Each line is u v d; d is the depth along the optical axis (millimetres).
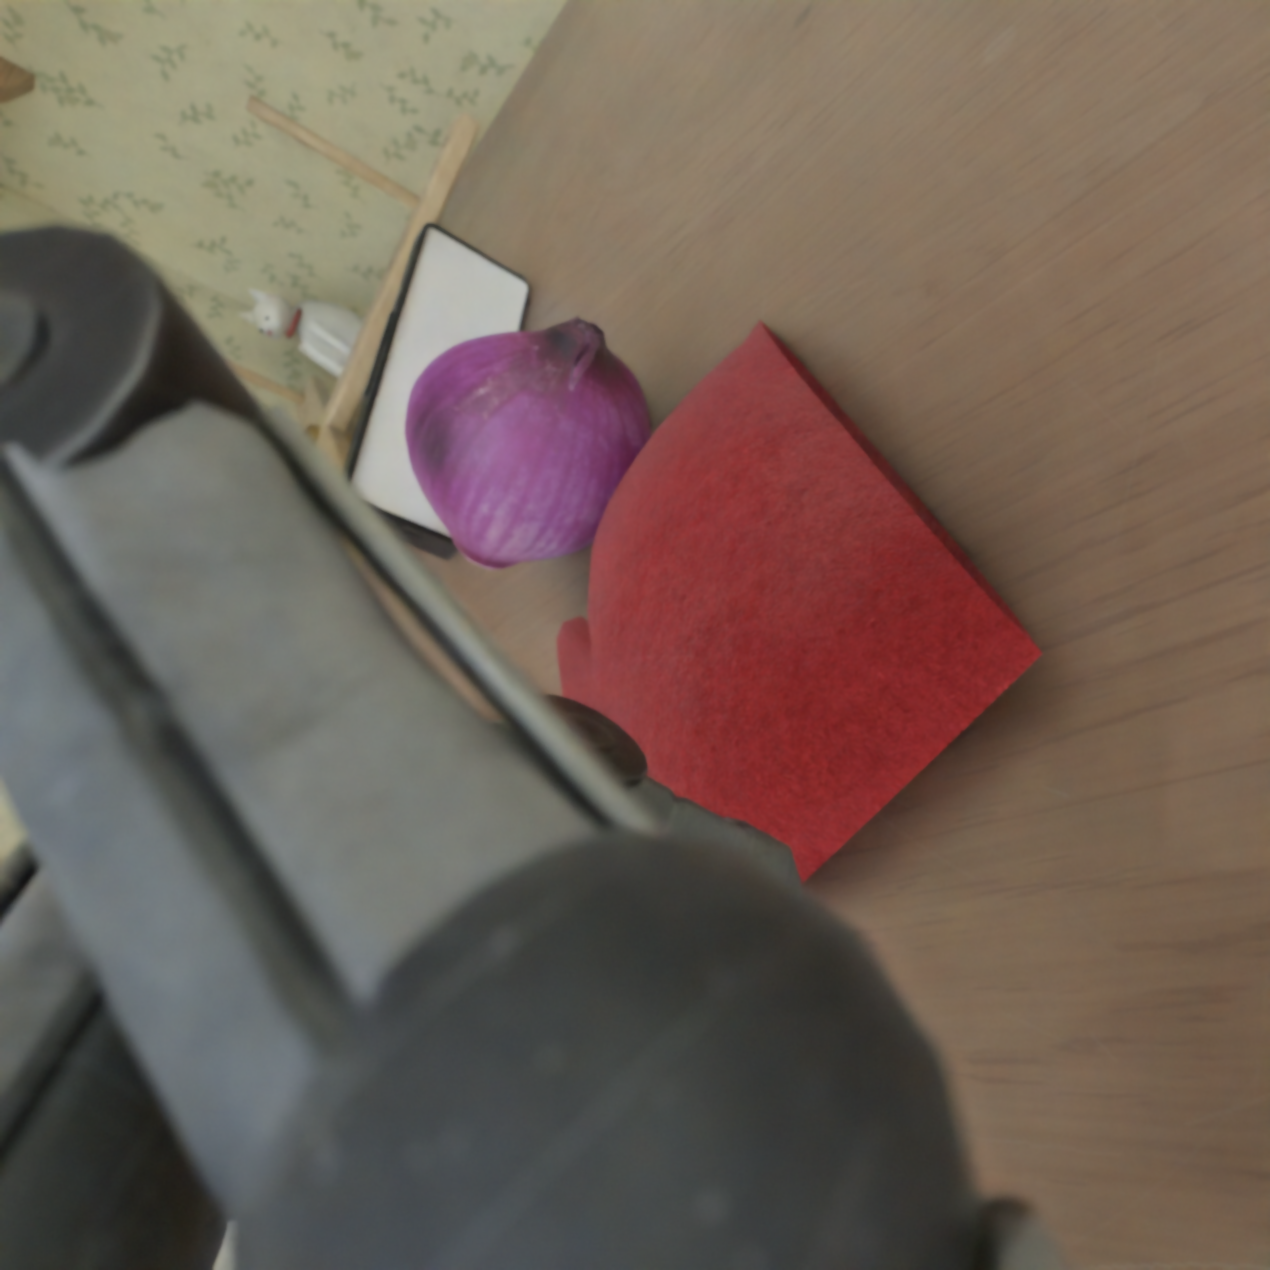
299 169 754
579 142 452
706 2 361
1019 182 172
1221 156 136
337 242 820
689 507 177
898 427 178
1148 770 115
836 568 145
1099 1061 108
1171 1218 96
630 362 301
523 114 595
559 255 413
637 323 308
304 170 754
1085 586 132
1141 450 131
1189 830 108
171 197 784
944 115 199
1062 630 132
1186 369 129
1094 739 123
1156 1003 105
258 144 734
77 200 790
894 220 202
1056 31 177
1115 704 122
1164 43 152
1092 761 122
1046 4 182
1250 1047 96
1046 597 137
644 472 198
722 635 156
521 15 634
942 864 136
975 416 161
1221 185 134
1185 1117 99
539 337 224
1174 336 133
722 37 333
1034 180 168
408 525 359
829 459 163
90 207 796
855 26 248
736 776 147
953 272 179
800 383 183
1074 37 172
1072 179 160
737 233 267
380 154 738
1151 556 124
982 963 125
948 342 174
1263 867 100
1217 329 127
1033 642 126
